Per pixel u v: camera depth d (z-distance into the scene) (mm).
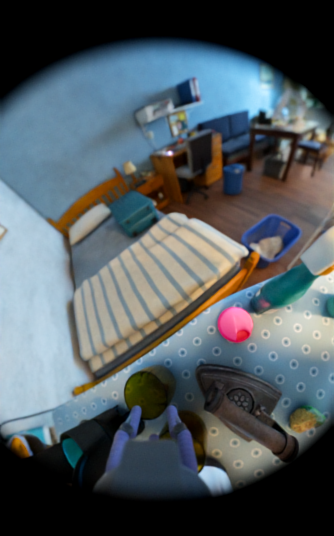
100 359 684
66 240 1719
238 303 255
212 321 257
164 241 891
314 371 140
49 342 614
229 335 218
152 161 1720
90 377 682
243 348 211
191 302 724
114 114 1092
